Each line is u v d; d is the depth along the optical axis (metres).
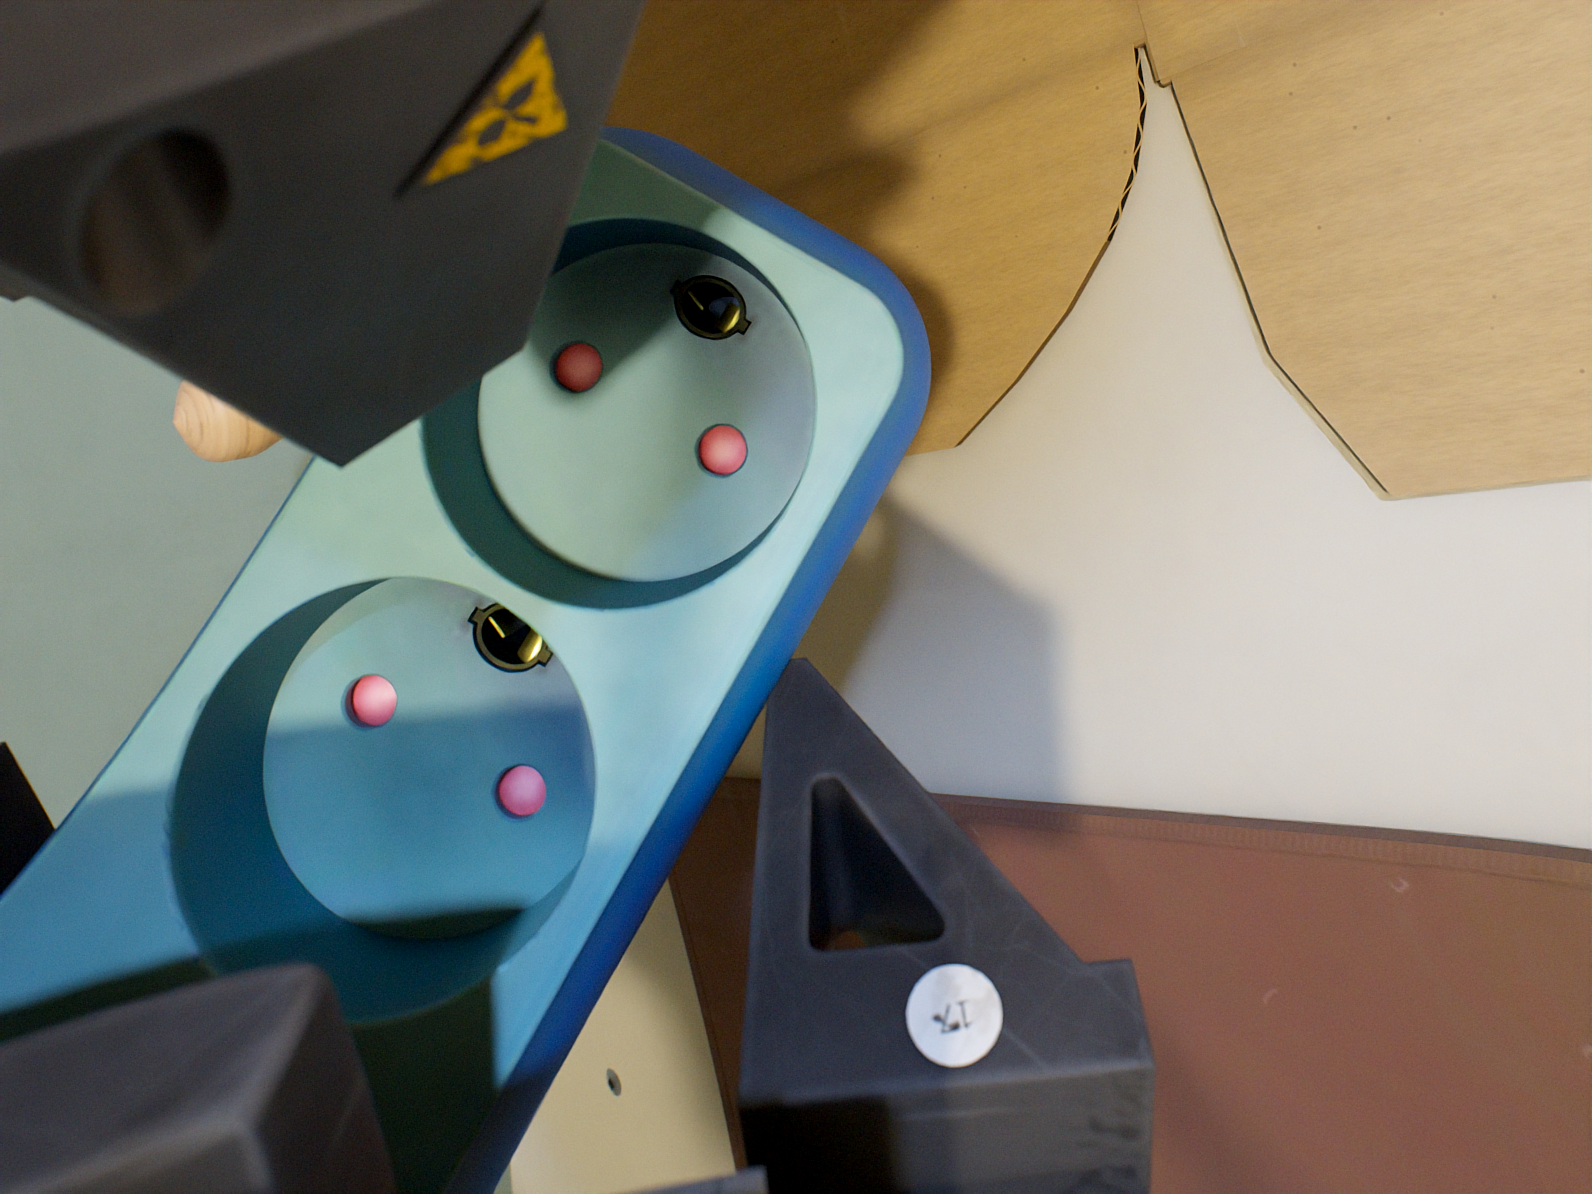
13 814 0.128
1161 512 0.214
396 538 0.115
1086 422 0.222
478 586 0.115
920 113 0.235
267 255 0.057
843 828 0.119
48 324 0.391
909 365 0.122
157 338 0.055
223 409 0.328
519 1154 0.409
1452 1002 0.187
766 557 0.116
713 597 0.115
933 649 0.255
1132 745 0.225
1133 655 0.222
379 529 0.116
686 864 0.319
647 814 0.112
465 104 0.061
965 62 0.226
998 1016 0.093
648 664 0.114
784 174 0.263
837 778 0.115
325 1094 0.077
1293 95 0.186
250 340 0.061
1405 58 0.174
